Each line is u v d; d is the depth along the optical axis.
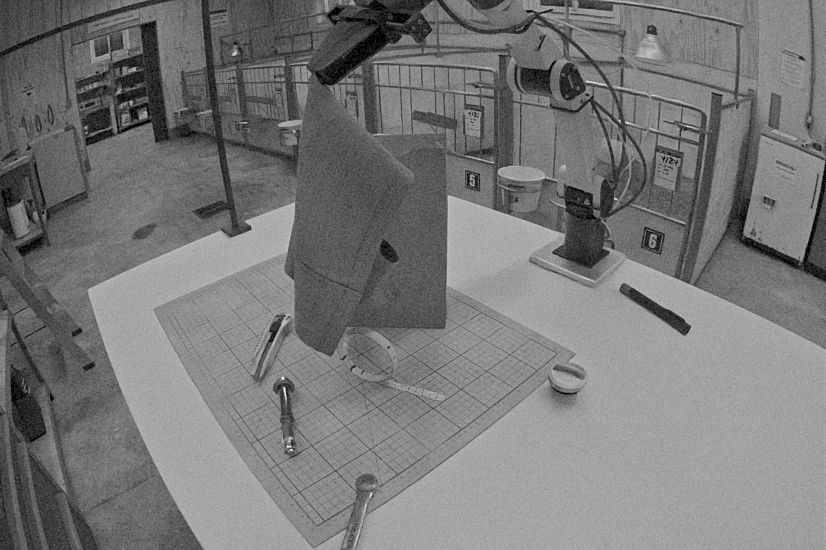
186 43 6.087
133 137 7.753
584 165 0.738
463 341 0.697
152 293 0.863
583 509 0.436
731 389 0.554
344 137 0.434
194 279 0.902
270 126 4.624
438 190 0.607
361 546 0.419
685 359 0.623
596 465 0.486
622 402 0.567
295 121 4.106
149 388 0.622
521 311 0.760
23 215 3.144
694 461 0.462
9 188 3.613
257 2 6.578
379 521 0.446
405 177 0.450
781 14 2.025
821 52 1.895
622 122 0.650
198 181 4.367
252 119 4.472
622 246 2.304
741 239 2.814
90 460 1.422
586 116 0.680
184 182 4.403
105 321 0.779
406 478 0.491
